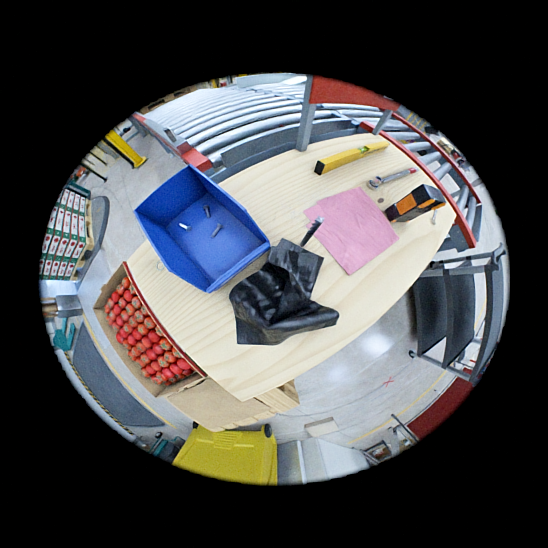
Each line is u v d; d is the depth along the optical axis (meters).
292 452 0.873
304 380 1.148
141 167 1.242
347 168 0.353
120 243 1.198
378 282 0.340
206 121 0.518
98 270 1.129
